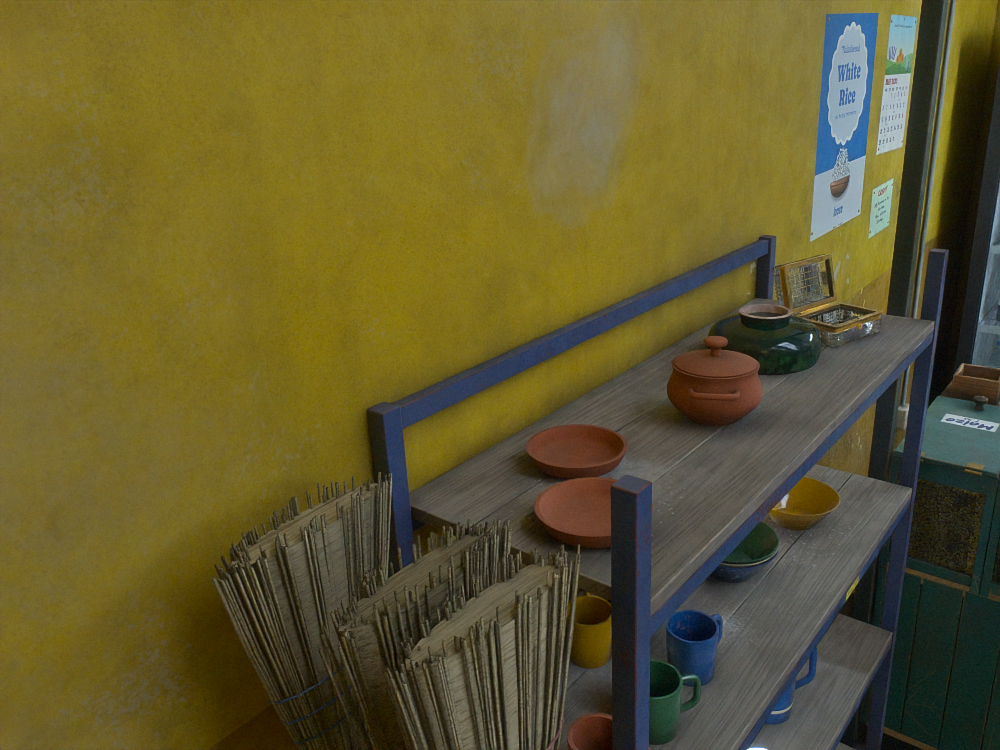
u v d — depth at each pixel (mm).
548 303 1254
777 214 1893
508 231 1148
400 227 988
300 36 834
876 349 1502
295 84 839
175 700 862
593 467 1058
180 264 778
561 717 775
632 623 815
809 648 1349
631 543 784
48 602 738
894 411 1875
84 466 741
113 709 808
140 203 737
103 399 744
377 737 711
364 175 930
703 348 1559
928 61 1620
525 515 1008
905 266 1760
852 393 1314
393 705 622
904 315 1792
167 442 801
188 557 843
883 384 1412
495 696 671
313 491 957
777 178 1855
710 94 1536
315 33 847
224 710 914
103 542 768
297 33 830
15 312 673
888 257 2693
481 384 1121
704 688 1238
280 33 815
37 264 680
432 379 1081
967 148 3310
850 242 2352
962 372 2263
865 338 1563
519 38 1092
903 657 2055
